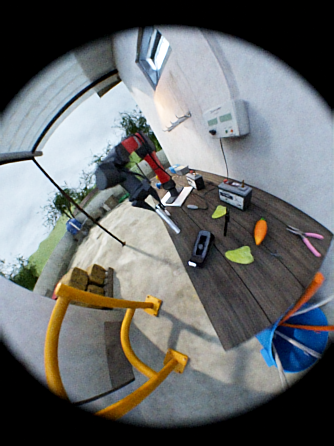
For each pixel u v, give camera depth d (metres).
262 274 0.194
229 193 0.367
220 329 0.161
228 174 0.547
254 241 0.264
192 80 0.187
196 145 0.627
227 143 0.382
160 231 1.850
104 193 4.837
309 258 0.119
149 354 0.579
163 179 0.548
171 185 0.580
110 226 3.418
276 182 0.266
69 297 0.331
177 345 0.592
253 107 0.139
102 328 0.658
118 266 1.761
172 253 1.407
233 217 0.366
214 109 0.225
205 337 0.565
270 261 0.200
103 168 0.195
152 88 0.383
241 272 0.233
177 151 0.976
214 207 0.455
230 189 0.349
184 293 0.964
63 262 3.394
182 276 1.113
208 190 0.568
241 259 0.252
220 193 0.422
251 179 0.398
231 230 0.337
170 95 0.363
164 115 0.615
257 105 0.122
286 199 0.254
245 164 0.375
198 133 0.506
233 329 0.146
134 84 0.425
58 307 0.261
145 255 1.627
